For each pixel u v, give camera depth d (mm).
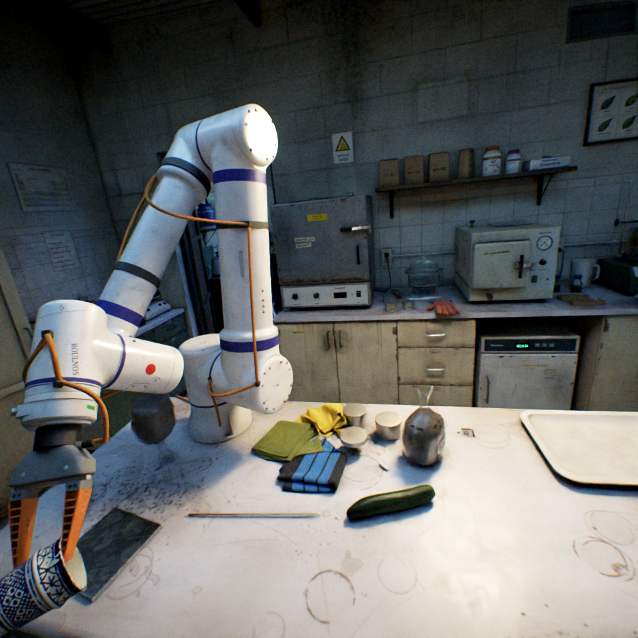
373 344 2111
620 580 561
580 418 941
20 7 1916
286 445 945
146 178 2811
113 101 2674
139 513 791
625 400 1890
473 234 1906
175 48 2458
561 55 2013
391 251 2562
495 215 2338
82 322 554
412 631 524
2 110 2161
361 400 2249
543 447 838
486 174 2150
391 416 976
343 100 2329
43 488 2168
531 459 834
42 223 2393
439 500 746
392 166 2239
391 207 2401
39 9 2029
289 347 2244
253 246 834
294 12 2235
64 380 499
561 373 2002
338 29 2211
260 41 2328
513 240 1876
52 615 594
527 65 2061
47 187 2427
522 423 965
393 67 2210
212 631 550
